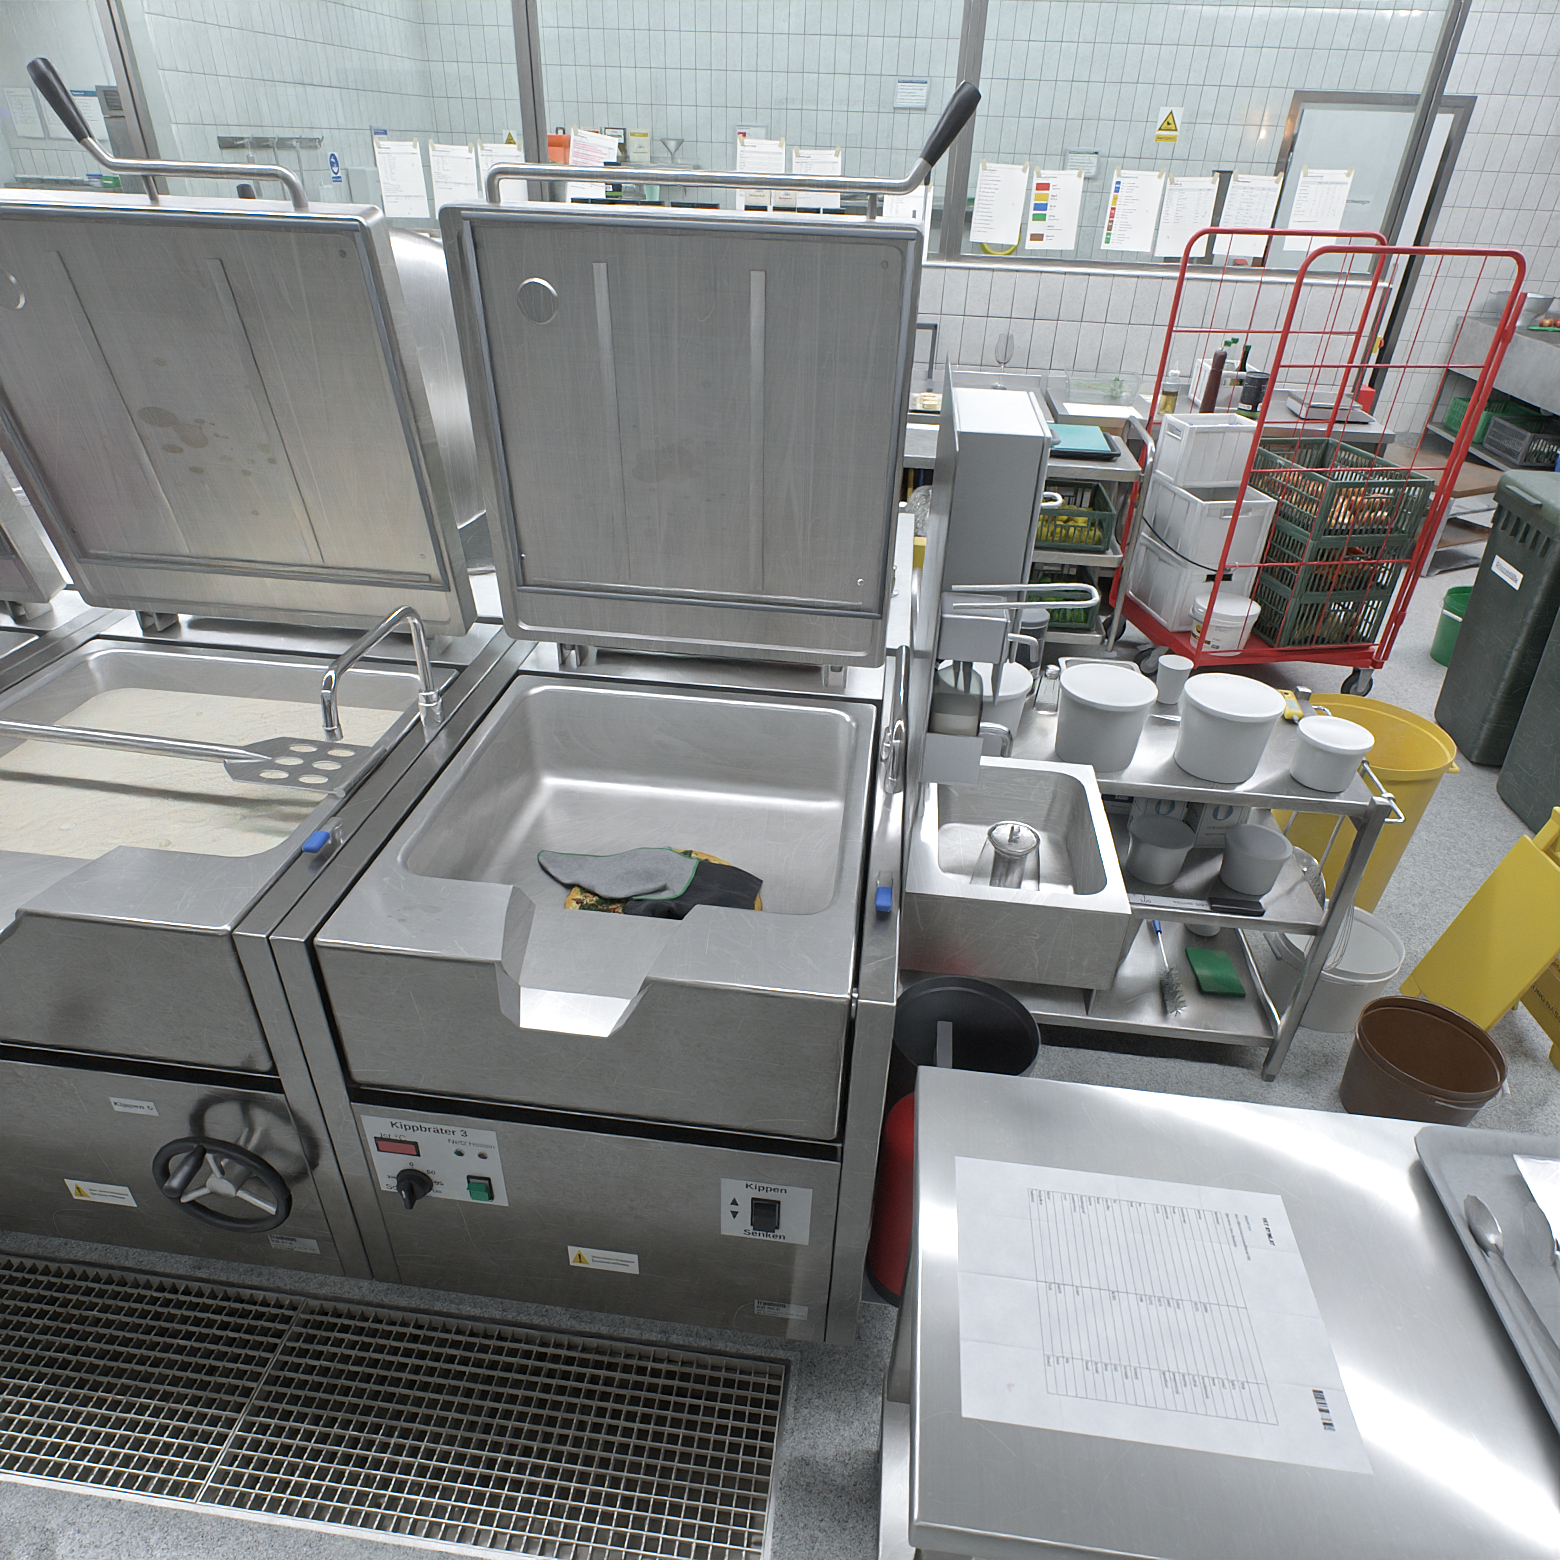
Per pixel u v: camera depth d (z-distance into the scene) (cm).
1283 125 664.9
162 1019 140.8
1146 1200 105.8
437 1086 141.3
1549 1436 87.3
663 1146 142.2
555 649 204.8
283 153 558.8
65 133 754.0
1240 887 219.1
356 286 154.8
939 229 719.6
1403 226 687.4
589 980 130.4
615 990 129.0
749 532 177.9
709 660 202.8
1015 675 202.4
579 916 141.0
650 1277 159.5
